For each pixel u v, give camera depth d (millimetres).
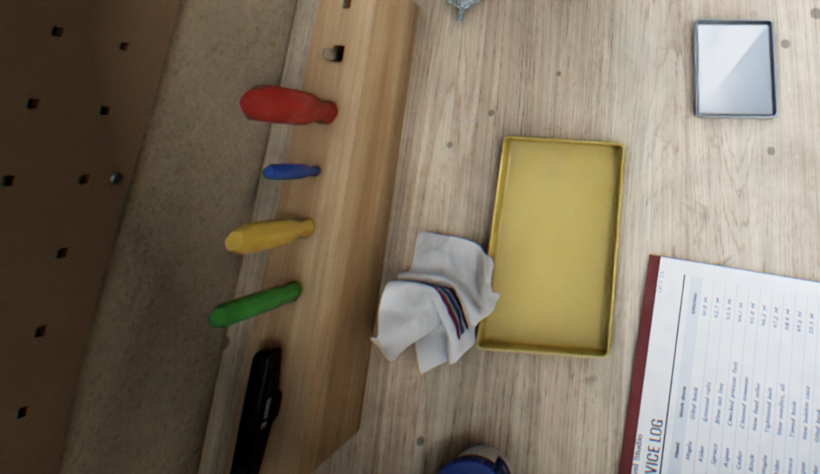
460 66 623
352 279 507
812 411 520
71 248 401
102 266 423
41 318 381
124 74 439
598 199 579
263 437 427
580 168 588
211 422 524
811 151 594
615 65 623
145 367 483
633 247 567
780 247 567
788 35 632
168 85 502
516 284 555
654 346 536
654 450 512
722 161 592
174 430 512
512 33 634
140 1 452
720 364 532
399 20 595
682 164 591
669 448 512
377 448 517
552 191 581
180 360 518
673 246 567
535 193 581
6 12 359
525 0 646
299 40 633
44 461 377
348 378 502
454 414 525
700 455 510
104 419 446
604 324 544
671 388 526
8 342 359
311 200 492
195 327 535
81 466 425
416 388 531
